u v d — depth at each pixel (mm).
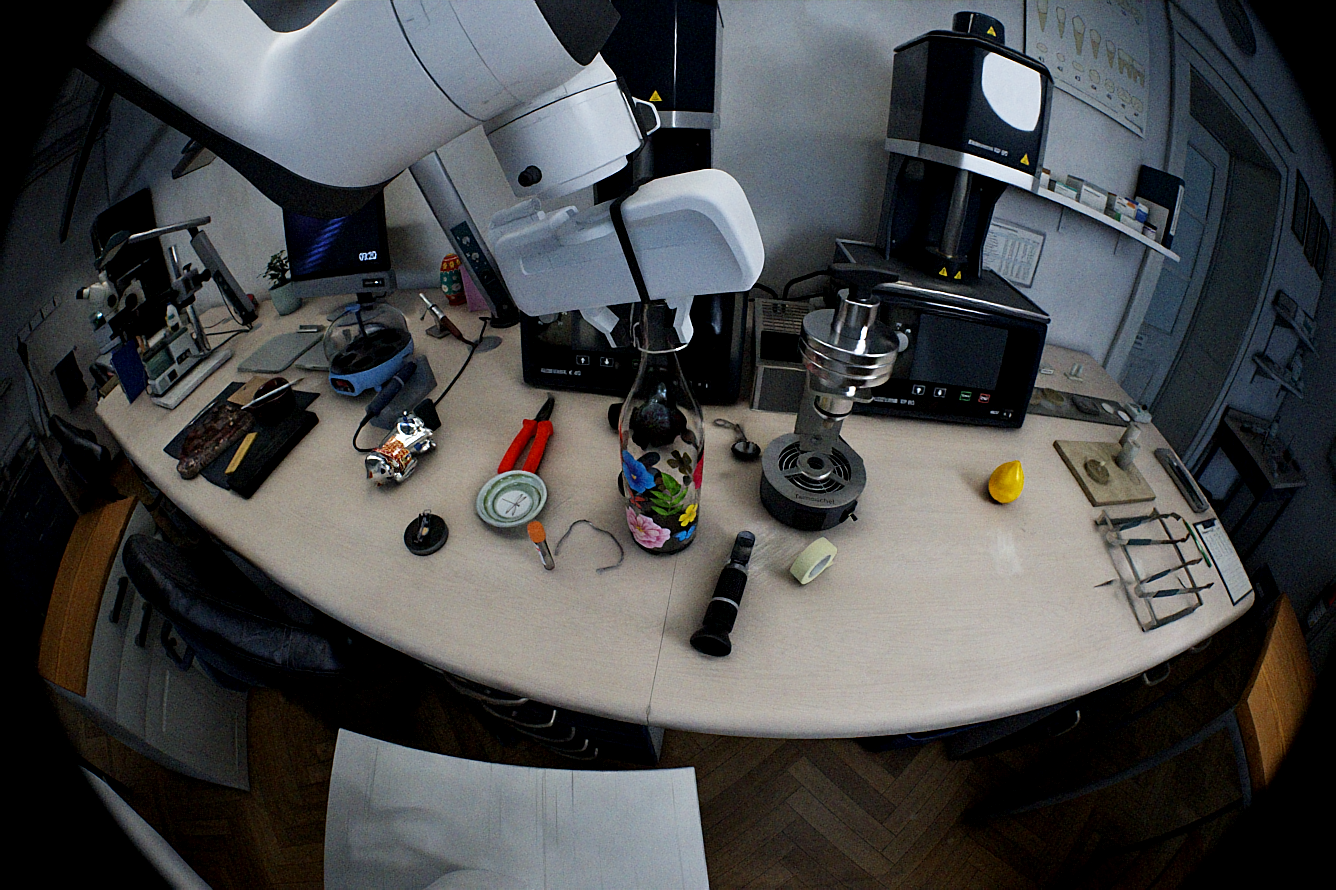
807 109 805
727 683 361
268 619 368
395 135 121
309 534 455
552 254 287
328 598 385
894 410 681
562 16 103
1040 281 915
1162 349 1184
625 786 289
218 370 837
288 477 536
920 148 516
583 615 418
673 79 475
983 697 311
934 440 653
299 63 79
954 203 603
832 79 749
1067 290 904
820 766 911
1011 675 323
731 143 884
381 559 445
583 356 702
